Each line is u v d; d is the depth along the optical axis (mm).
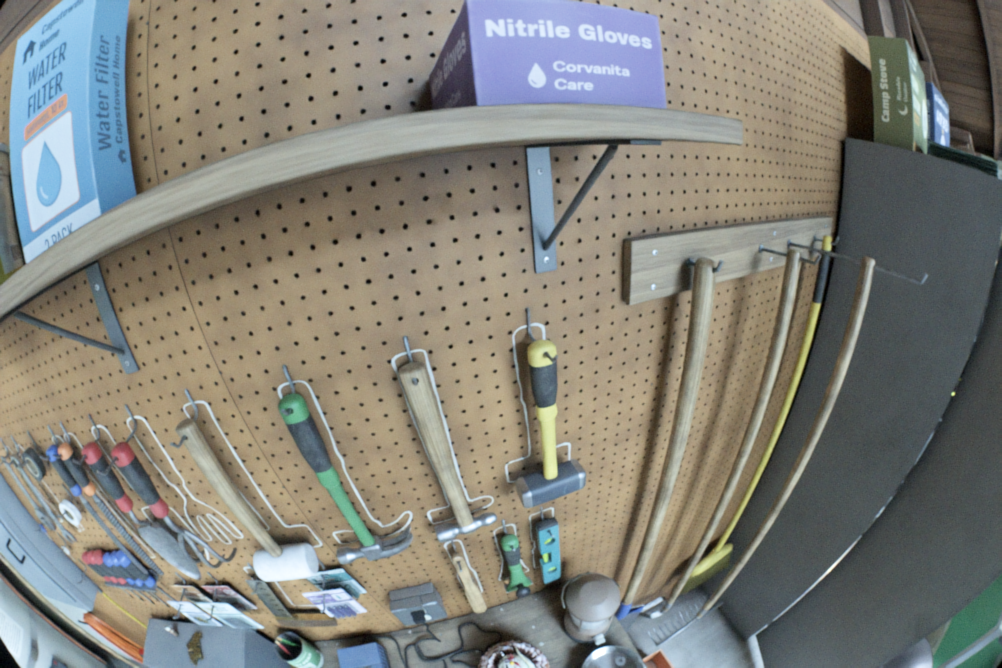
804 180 556
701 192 480
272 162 132
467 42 155
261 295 345
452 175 367
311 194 326
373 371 426
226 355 352
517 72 162
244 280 332
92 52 100
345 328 394
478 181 379
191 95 232
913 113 360
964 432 337
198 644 426
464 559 585
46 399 240
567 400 547
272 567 412
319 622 561
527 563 727
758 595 1010
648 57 174
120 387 302
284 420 369
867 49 491
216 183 125
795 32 413
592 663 604
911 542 420
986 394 283
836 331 710
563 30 156
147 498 294
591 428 593
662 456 715
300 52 260
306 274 355
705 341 502
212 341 340
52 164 116
